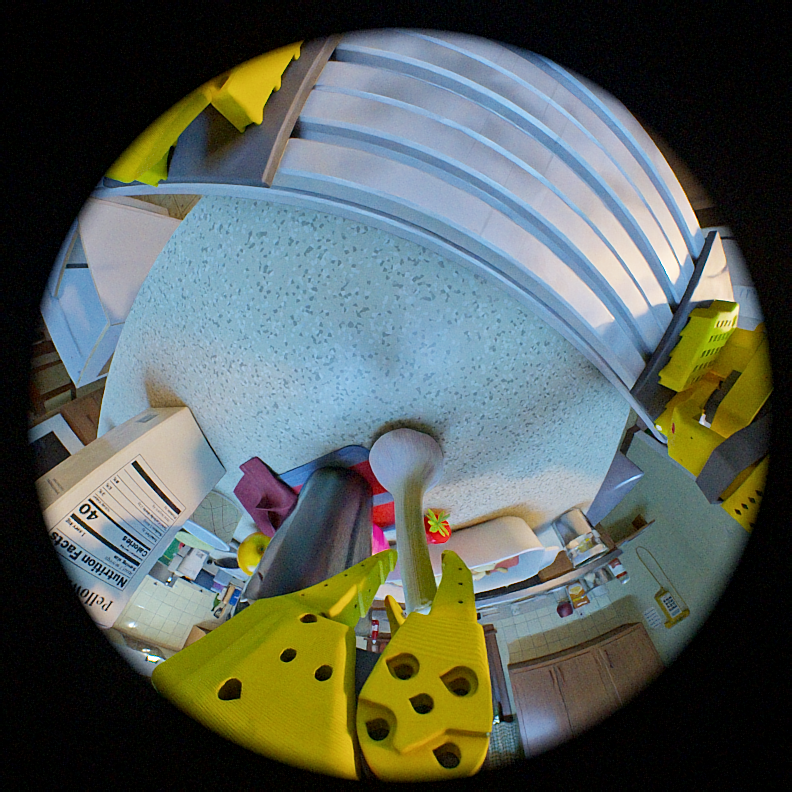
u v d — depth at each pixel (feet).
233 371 0.403
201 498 0.461
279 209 0.241
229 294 0.313
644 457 3.739
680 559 1.895
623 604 2.165
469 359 0.395
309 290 0.325
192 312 0.321
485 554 0.584
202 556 1.327
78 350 1.071
